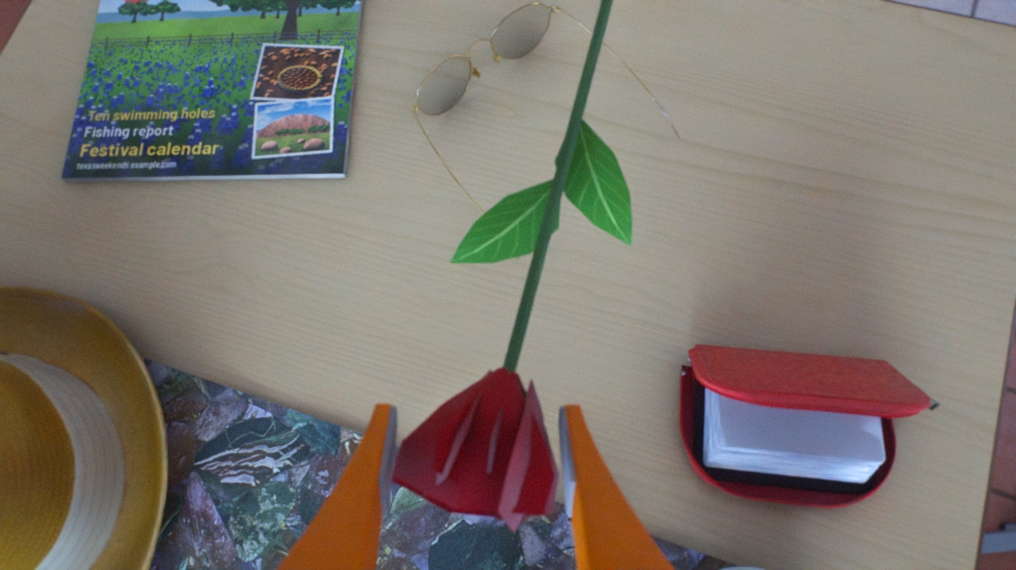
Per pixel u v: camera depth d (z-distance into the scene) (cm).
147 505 45.6
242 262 50.5
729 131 49.7
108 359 48.7
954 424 42.8
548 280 47.9
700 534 42.4
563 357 46.3
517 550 42.9
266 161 51.9
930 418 43.1
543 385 45.9
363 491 14.7
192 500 45.7
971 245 45.8
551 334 46.8
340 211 50.9
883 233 46.6
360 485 14.8
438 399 46.3
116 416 47.6
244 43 55.1
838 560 41.3
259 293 49.6
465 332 47.4
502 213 19.6
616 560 13.3
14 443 39.8
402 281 48.9
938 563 40.8
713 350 42.9
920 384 43.7
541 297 47.6
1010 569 105.3
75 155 53.7
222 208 51.9
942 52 49.9
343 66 53.7
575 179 20.9
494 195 50.1
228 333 49.0
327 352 47.9
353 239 50.1
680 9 52.9
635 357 45.8
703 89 50.9
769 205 47.9
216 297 49.9
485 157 51.0
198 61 55.1
